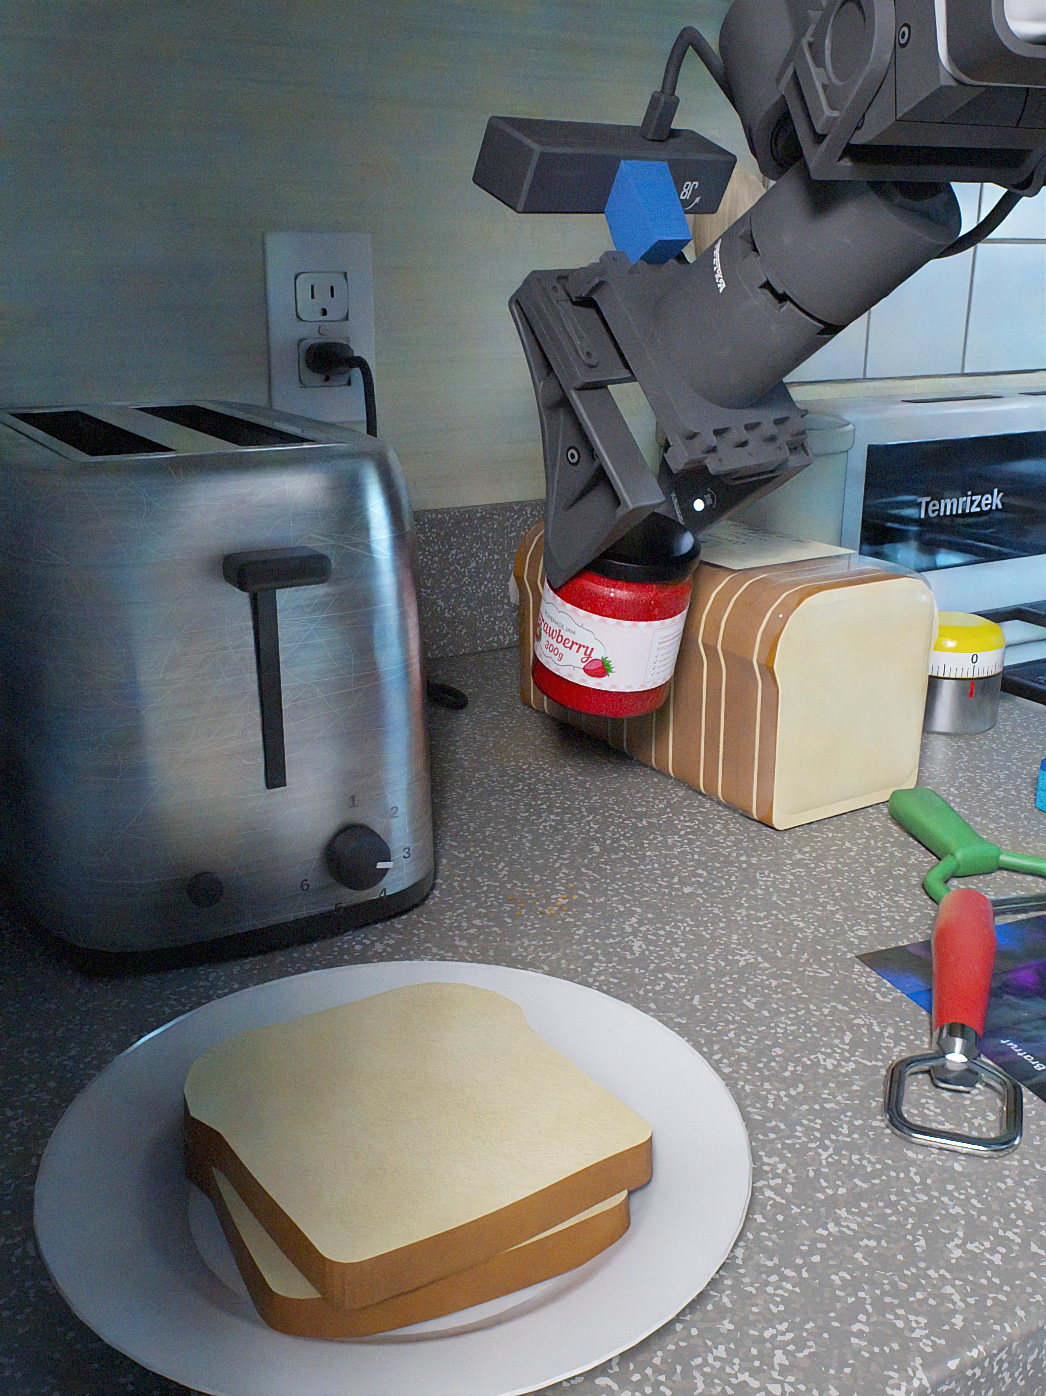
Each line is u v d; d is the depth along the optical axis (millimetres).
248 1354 316
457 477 913
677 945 539
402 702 528
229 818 498
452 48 831
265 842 508
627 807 674
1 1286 359
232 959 527
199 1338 320
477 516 905
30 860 514
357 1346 321
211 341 806
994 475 1032
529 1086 393
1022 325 1131
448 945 538
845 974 517
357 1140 369
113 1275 339
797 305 488
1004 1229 381
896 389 1089
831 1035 476
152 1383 328
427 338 875
